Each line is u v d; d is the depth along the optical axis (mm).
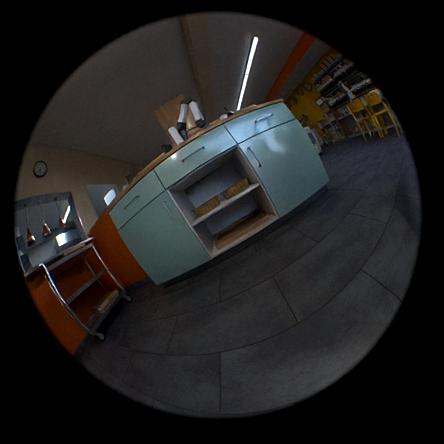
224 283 723
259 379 129
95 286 1012
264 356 212
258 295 498
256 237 957
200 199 1268
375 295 108
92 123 1193
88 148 1627
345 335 103
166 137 3698
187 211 1003
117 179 2639
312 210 826
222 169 1216
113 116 1496
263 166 804
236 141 776
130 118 1917
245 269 741
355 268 259
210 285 777
